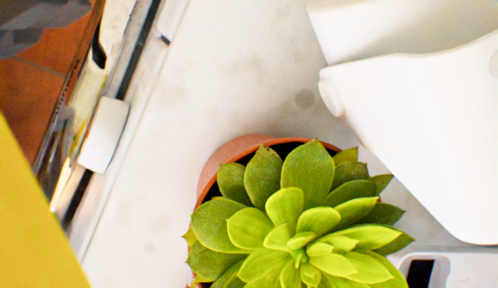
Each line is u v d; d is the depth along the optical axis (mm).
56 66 1201
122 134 447
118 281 415
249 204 332
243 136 407
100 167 453
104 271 412
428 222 454
